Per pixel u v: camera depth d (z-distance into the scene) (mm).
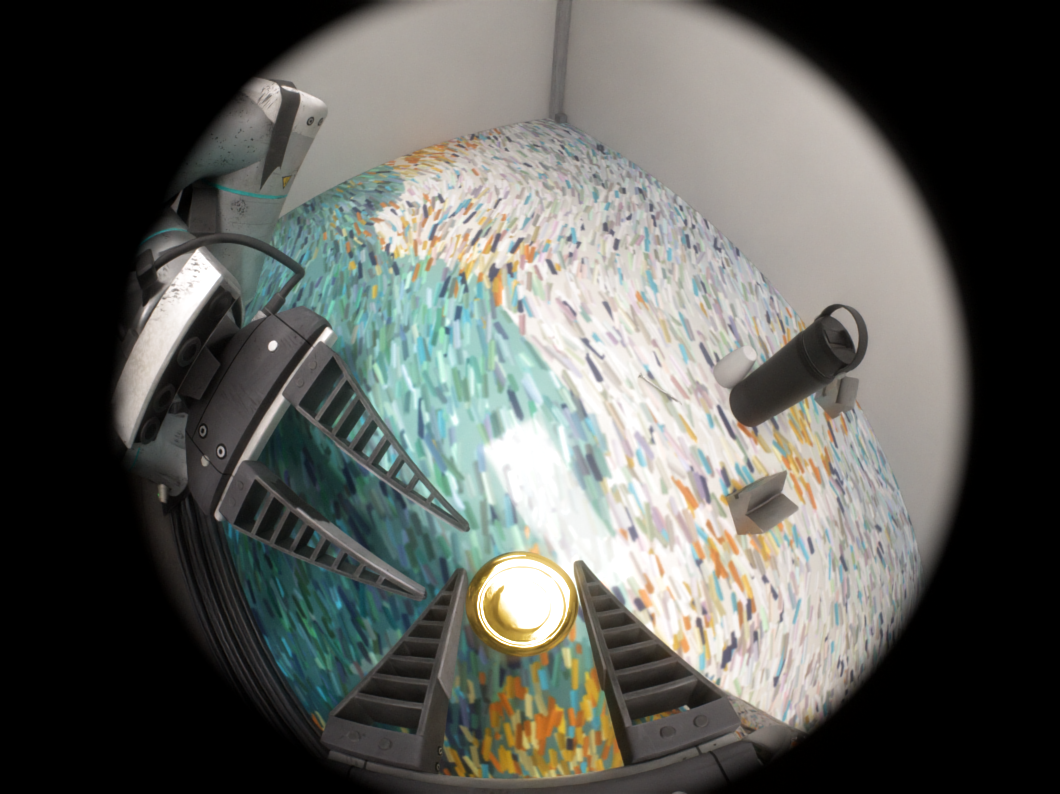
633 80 516
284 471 385
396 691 79
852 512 389
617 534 383
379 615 326
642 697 72
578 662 318
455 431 424
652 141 610
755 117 365
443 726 72
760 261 564
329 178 621
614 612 117
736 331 510
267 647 271
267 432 130
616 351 480
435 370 456
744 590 351
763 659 305
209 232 130
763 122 360
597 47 503
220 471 107
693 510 396
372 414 143
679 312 515
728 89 364
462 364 461
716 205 582
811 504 397
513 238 562
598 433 432
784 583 351
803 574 354
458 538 373
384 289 510
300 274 149
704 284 546
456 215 586
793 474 416
